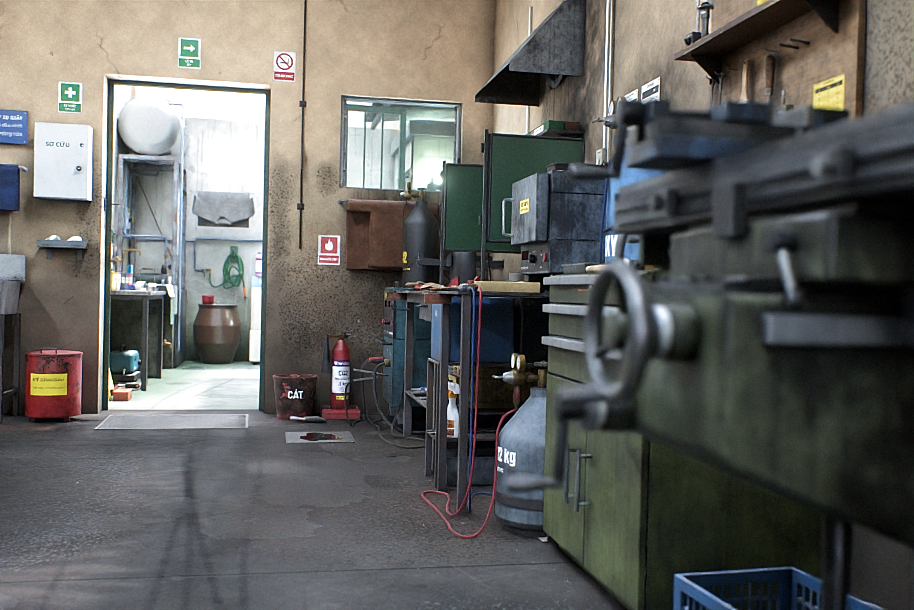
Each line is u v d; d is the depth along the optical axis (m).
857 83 2.195
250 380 7.761
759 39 2.637
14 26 5.407
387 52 5.848
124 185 9.181
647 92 3.485
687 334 0.995
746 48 2.709
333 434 4.959
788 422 0.960
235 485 3.631
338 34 5.784
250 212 9.448
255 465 4.050
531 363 3.743
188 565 2.575
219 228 9.729
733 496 2.151
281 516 3.155
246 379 7.837
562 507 2.664
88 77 5.494
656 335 0.989
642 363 0.940
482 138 5.983
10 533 2.859
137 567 2.546
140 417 5.403
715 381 0.964
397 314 5.038
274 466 4.038
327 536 2.913
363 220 5.788
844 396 0.973
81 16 5.479
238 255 9.719
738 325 0.947
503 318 3.716
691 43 2.846
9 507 3.188
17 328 5.373
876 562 2.125
